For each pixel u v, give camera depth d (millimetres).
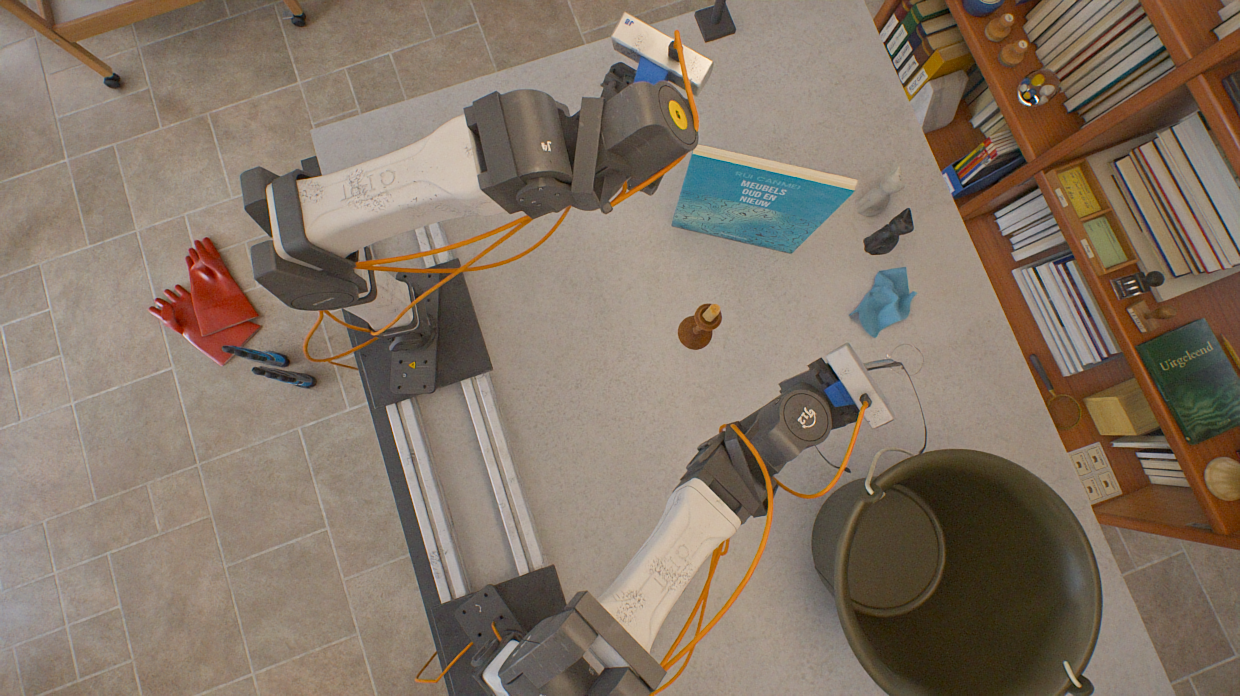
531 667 477
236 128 1953
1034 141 1196
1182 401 1103
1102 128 1032
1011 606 769
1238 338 1136
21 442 1799
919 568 903
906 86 1501
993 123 1501
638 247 985
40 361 1837
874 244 953
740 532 917
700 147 733
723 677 885
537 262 981
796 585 905
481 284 976
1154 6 892
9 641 1714
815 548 879
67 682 1698
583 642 456
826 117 1021
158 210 1911
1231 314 1143
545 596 858
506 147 409
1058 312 1423
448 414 944
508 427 941
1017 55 1198
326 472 1787
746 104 1024
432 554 873
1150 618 1727
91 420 1809
